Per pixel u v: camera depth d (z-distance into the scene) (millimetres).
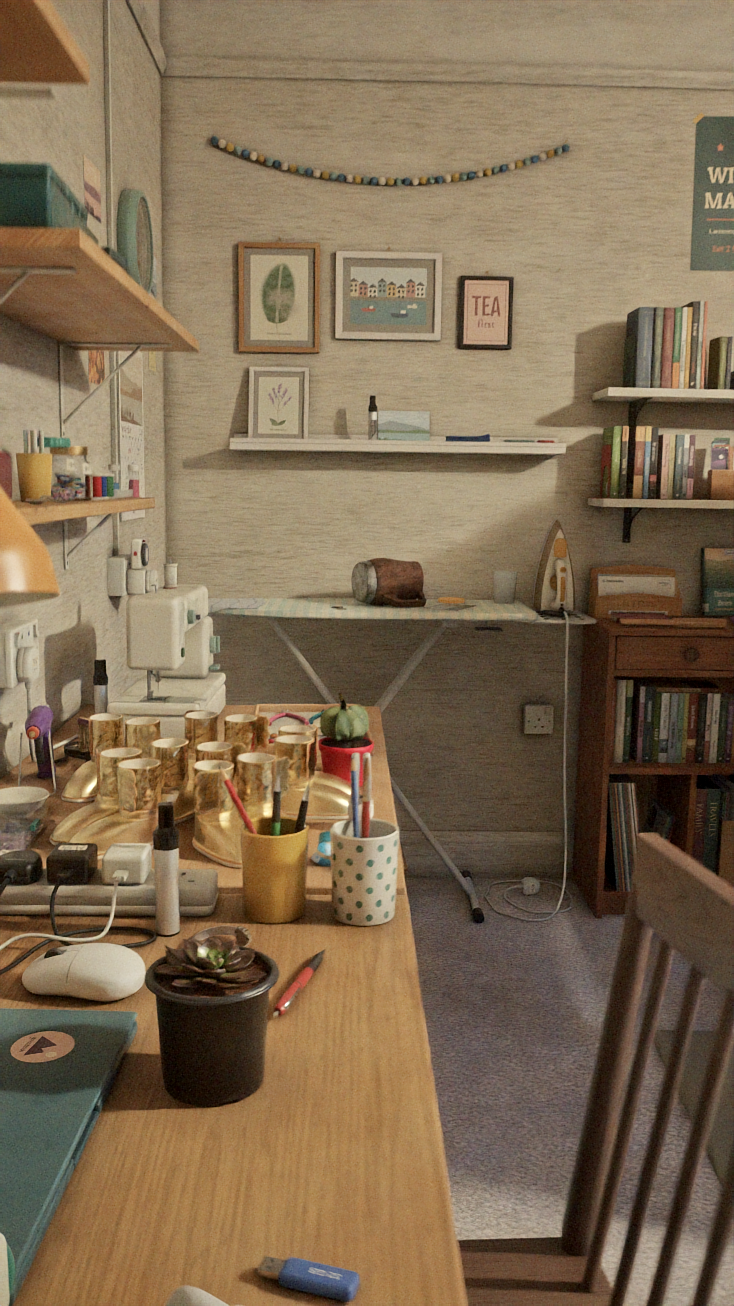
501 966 2751
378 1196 706
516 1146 1999
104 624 2401
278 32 3004
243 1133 772
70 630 2104
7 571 709
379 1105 810
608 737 2982
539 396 3173
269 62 2995
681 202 3096
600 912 3061
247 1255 649
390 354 3146
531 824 3375
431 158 3064
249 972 824
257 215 3079
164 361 3136
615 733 3042
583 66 3018
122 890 1148
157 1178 720
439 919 3044
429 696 3306
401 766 3338
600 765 3026
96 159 2267
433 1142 765
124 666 2624
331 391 3159
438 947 2859
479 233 3099
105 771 1399
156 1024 926
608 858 3123
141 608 1852
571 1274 1035
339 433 3178
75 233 1169
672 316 2968
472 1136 2028
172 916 1102
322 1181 720
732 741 3056
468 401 3171
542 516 3228
